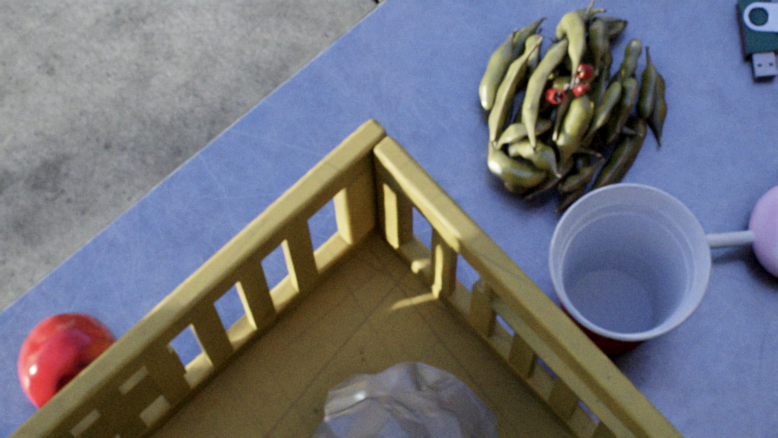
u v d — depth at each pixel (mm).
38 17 2066
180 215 1117
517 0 1147
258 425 1073
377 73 1137
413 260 1076
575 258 1066
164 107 2040
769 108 1129
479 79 1135
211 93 2043
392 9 1147
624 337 984
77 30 2062
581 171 1092
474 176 1121
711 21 1143
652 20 1143
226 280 939
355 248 1088
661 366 1092
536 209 1115
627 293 1101
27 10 2069
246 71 2048
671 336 1096
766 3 1134
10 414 1089
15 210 2013
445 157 1124
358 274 1094
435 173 1121
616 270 1105
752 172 1119
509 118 1115
